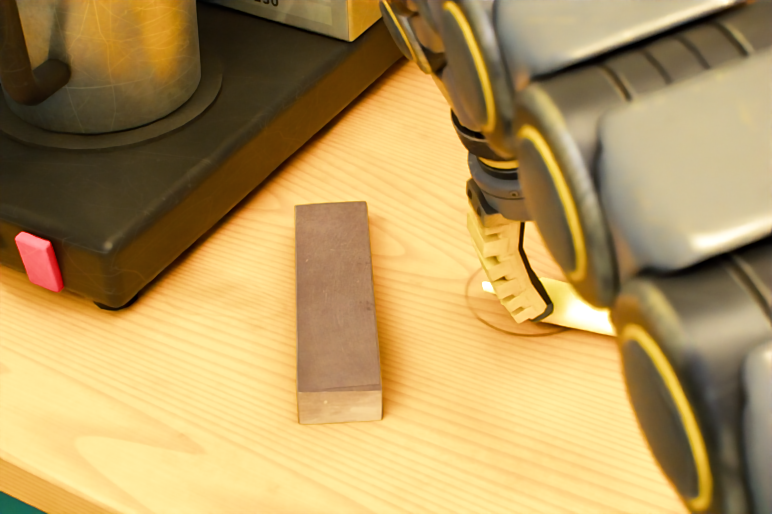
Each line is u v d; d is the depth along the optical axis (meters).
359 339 0.662
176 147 0.746
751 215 0.247
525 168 0.289
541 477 0.618
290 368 0.678
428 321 0.704
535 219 0.296
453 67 0.333
